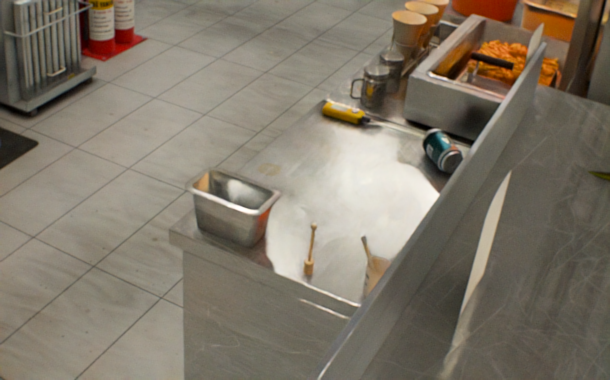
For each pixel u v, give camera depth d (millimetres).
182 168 3399
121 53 4341
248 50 4507
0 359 2369
